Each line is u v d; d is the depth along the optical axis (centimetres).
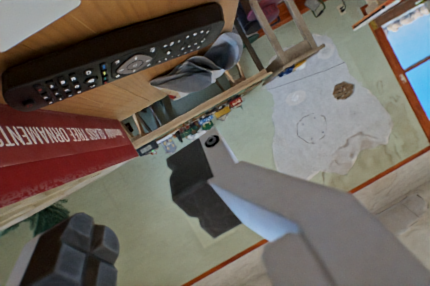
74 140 26.6
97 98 29.4
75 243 5.6
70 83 17.4
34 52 15.6
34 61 15.1
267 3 165.5
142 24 18.4
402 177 273.0
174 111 261.7
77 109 29.4
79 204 261.9
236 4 25.0
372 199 272.7
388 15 139.8
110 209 263.2
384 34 264.2
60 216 185.6
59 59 15.7
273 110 265.1
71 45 17.0
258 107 264.6
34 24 9.2
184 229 266.8
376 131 270.1
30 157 18.9
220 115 182.5
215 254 269.0
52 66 15.5
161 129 167.1
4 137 17.6
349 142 269.6
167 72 34.3
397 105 269.7
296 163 268.4
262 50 262.5
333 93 268.4
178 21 19.7
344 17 264.1
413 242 209.9
